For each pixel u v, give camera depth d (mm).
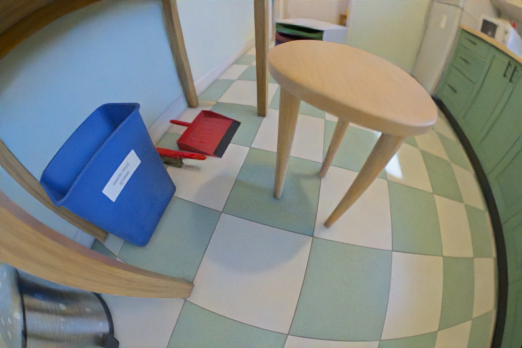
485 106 439
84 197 267
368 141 769
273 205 599
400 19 1046
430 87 1089
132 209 427
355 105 163
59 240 104
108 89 474
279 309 404
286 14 2602
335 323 359
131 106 384
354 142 765
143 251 505
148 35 539
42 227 90
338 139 490
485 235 361
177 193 639
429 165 666
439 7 553
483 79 394
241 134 812
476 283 254
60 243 100
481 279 249
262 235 540
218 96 1033
